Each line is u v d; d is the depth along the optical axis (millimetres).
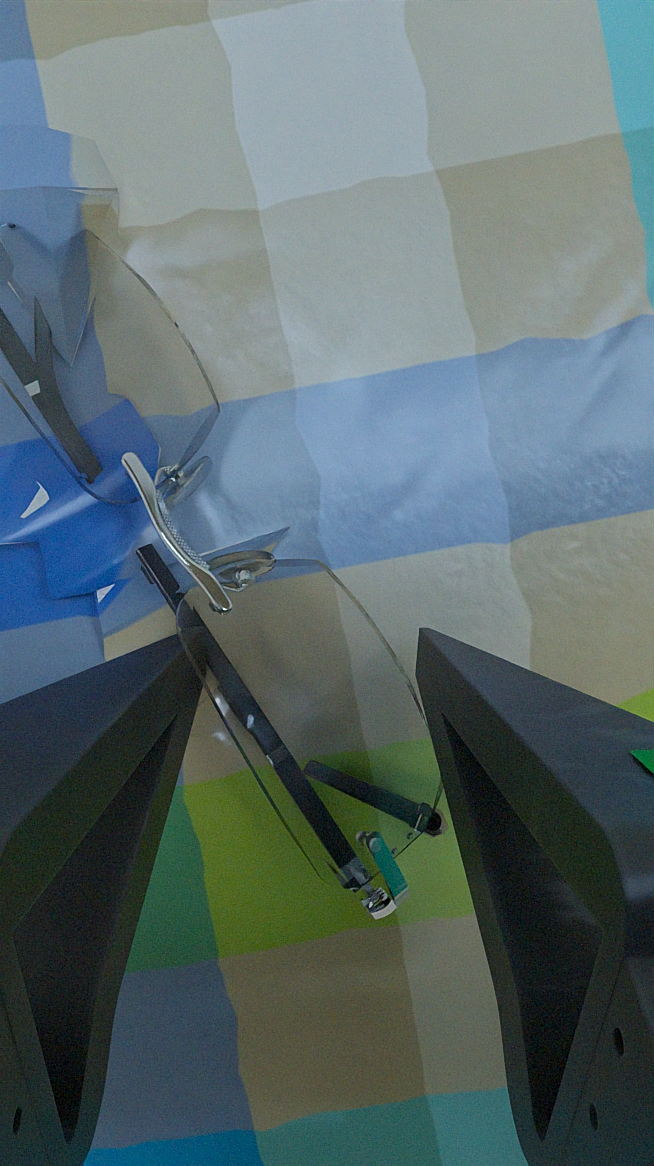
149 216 150
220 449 152
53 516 147
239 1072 157
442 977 156
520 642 153
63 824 83
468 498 153
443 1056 157
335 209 151
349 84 150
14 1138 76
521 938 104
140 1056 157
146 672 116
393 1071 157
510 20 149
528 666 154
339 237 151
